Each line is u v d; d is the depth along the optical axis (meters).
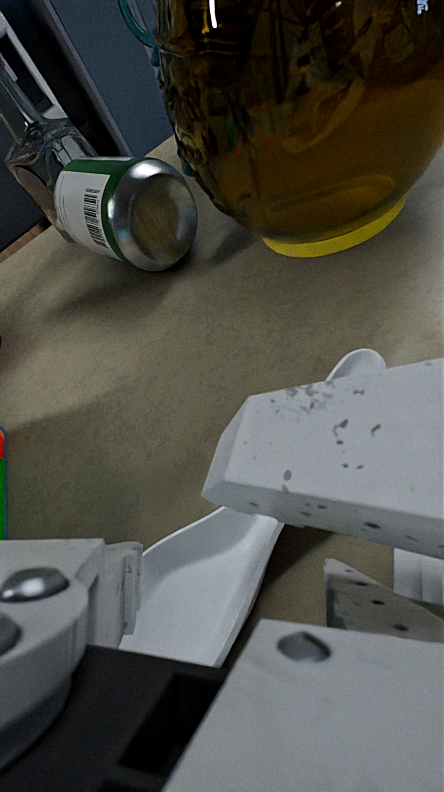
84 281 0.286
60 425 0.203
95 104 1.595
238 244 0.227
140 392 0.191
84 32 1.347
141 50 1.453
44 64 1.666
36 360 0.251
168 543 0.123
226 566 0.121
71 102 1.797
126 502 0.157
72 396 0.213
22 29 1.566
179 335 0.203
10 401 0.237
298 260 0.196
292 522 0.060
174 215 0.223
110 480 0.167
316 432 0.051
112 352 0.220
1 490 0.187
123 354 0.214
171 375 0.188
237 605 0.108
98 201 0.204
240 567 0.119
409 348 0.141
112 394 0.199
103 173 0.205
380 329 0.151
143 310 0.231
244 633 0.112
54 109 1.501
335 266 0.182
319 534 0.119
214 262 0.227
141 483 0.159
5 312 0.317
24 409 0.226
